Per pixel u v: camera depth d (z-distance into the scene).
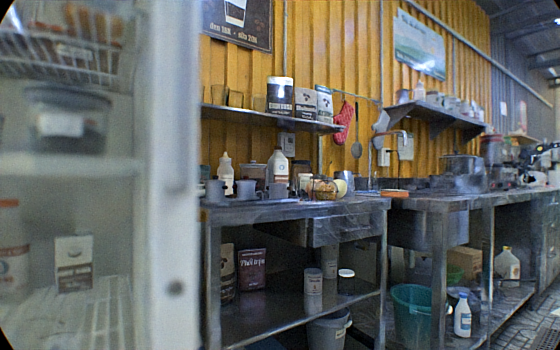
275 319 0.827
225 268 0.930
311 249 1.430
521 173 1.845
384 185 1.738
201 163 1.097
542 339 1.370
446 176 1.383
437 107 1.695
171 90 0.298
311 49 1.447
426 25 2.142
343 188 1.024
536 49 3.664
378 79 1.794
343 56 1.584
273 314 0.858
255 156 1.239
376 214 0.999
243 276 1.023
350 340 1.185
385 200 1.038
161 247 0.293
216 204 0.680
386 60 1.847
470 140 2.432
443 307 0.960
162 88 0.293
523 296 1.599
